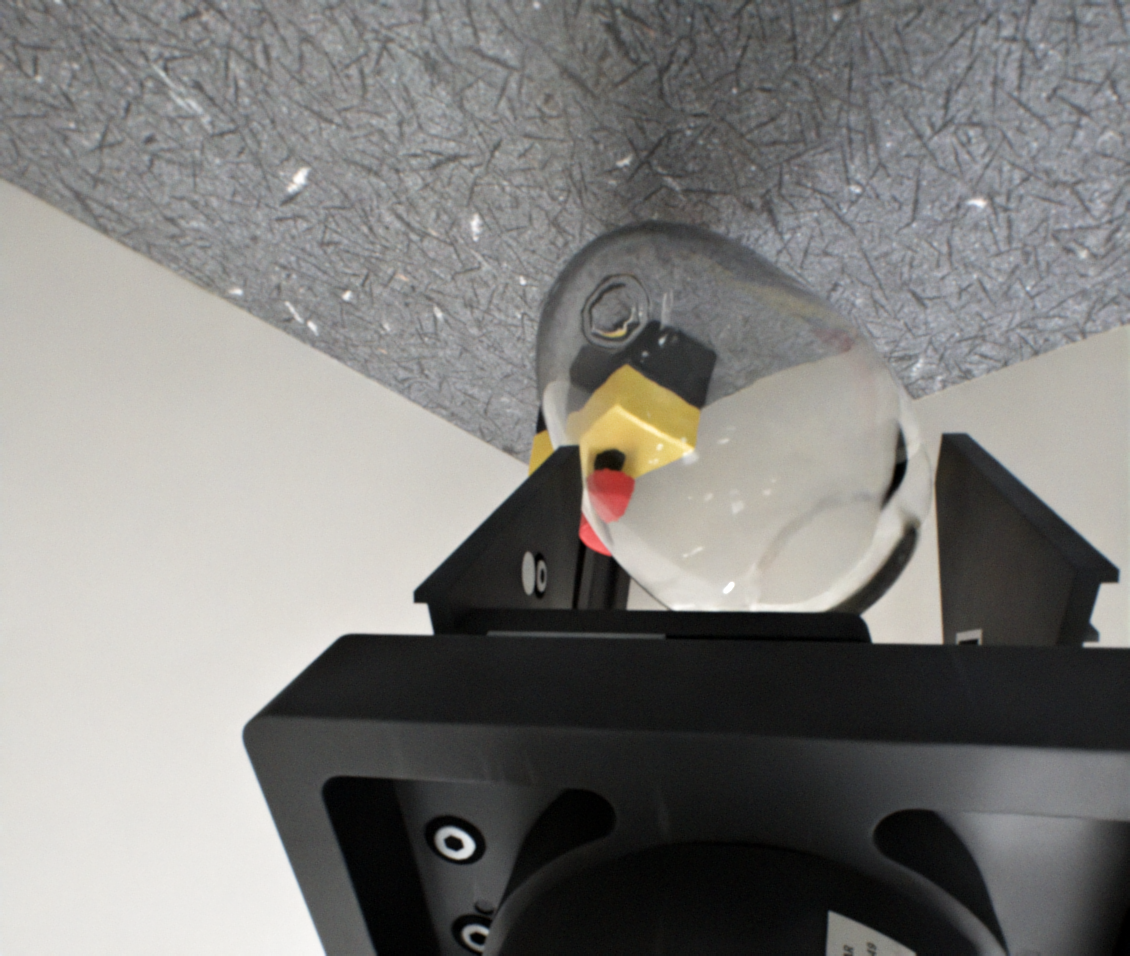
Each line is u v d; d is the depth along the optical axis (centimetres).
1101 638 24.5
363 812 8.4
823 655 7.4
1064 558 8.7
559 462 14.6
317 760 7.3
